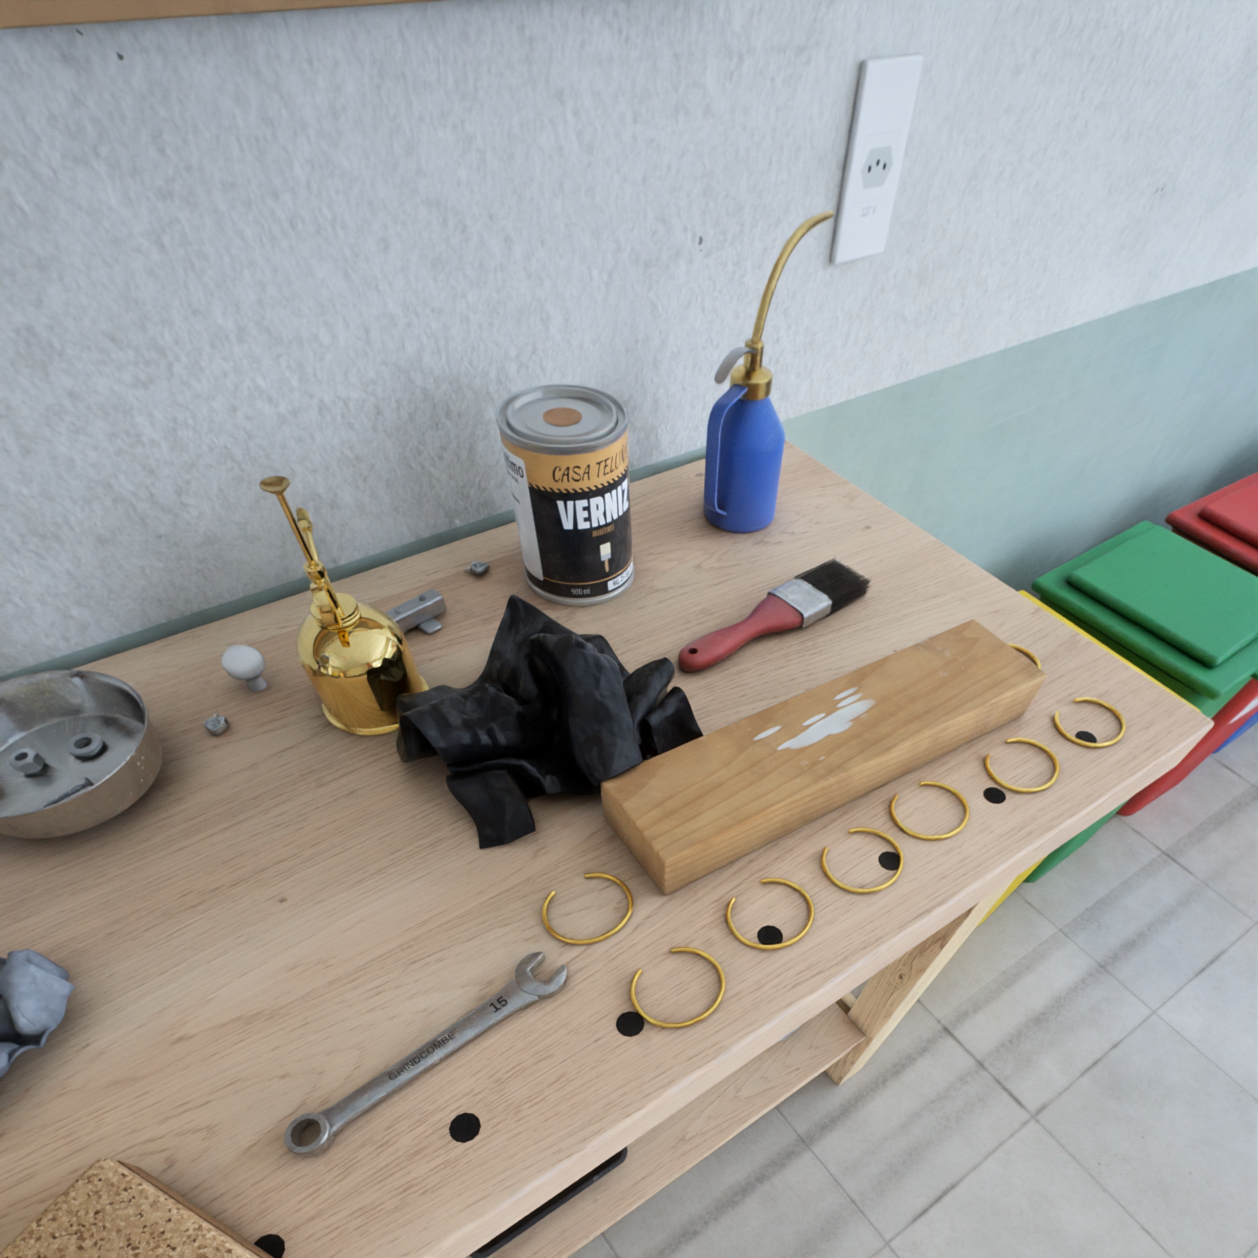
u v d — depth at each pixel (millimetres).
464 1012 397
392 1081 368
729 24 487
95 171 377
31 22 325
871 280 695
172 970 402
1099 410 1086
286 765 483
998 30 593
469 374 550
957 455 966
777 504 673
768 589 605
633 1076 382
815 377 739
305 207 433
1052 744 523
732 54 500
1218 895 1610
